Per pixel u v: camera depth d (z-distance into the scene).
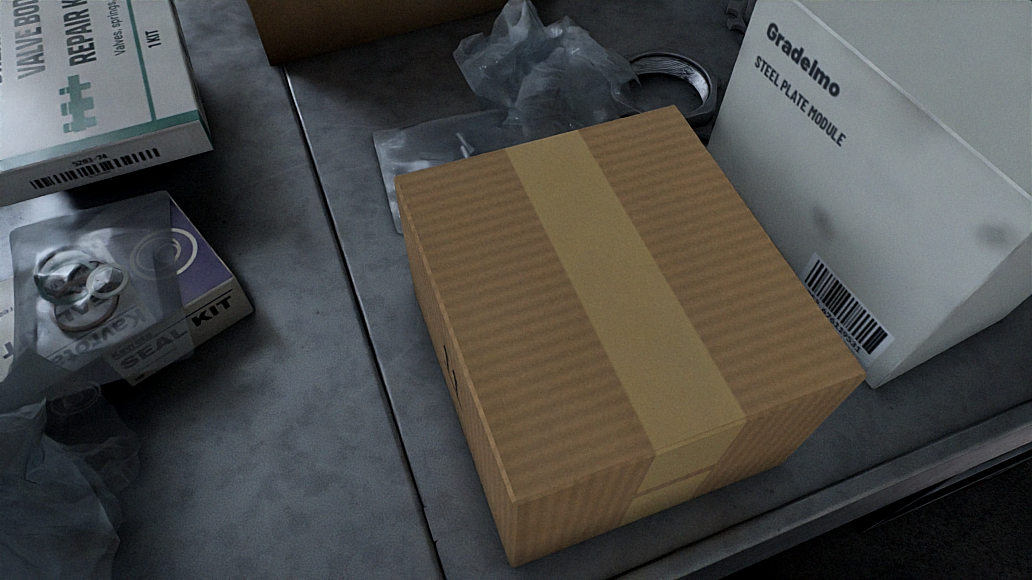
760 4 0.443
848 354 0.354
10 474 0.445
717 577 0.507
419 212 0.400
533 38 0.692
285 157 0.599
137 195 0.573
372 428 0.466
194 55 0.669
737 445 0.368
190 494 0.440
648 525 0.434
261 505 0.437
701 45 0.690
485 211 0.402
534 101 0.642
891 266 0.428
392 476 0.448
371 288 0.527
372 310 0.516
